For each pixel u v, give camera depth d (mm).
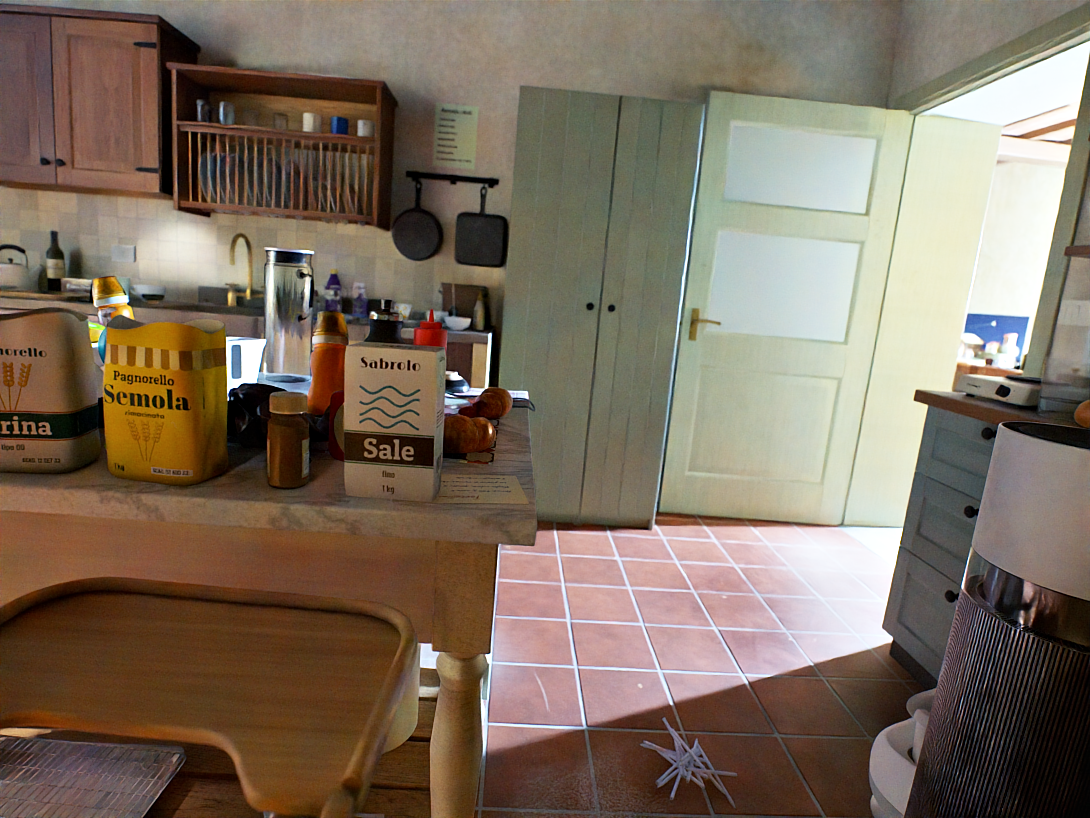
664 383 2738
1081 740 752
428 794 1052
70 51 2497
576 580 2316
